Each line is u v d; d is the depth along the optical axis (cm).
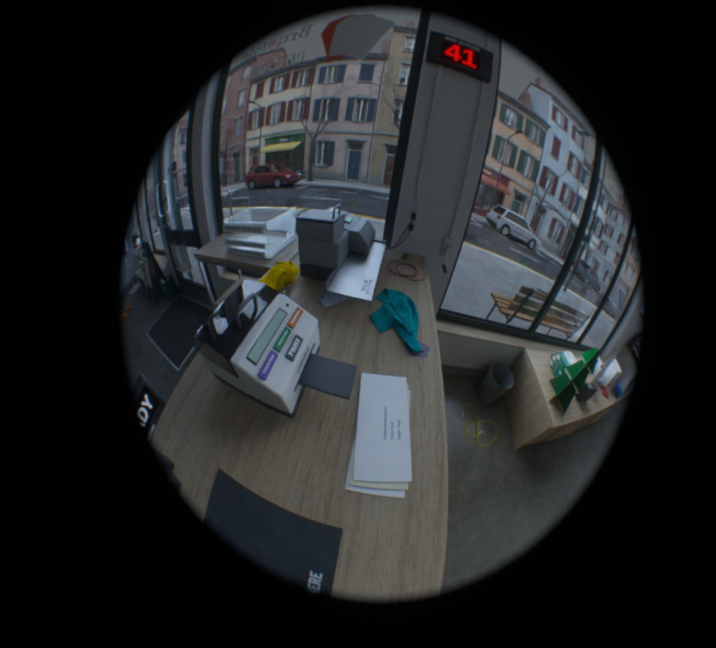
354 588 8.6
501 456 101.3
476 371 155.7
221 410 26.6
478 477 90.9
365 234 72.8
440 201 86.7
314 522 17.6
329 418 33.1
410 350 50.2
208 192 94.2
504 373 136.5
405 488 24.6
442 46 35.4
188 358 108.6
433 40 33.9
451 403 138.0
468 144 67.5
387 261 87.3
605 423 92.7
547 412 85.7
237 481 18.0
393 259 90.0
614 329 114.6
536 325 131.8
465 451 107.0
